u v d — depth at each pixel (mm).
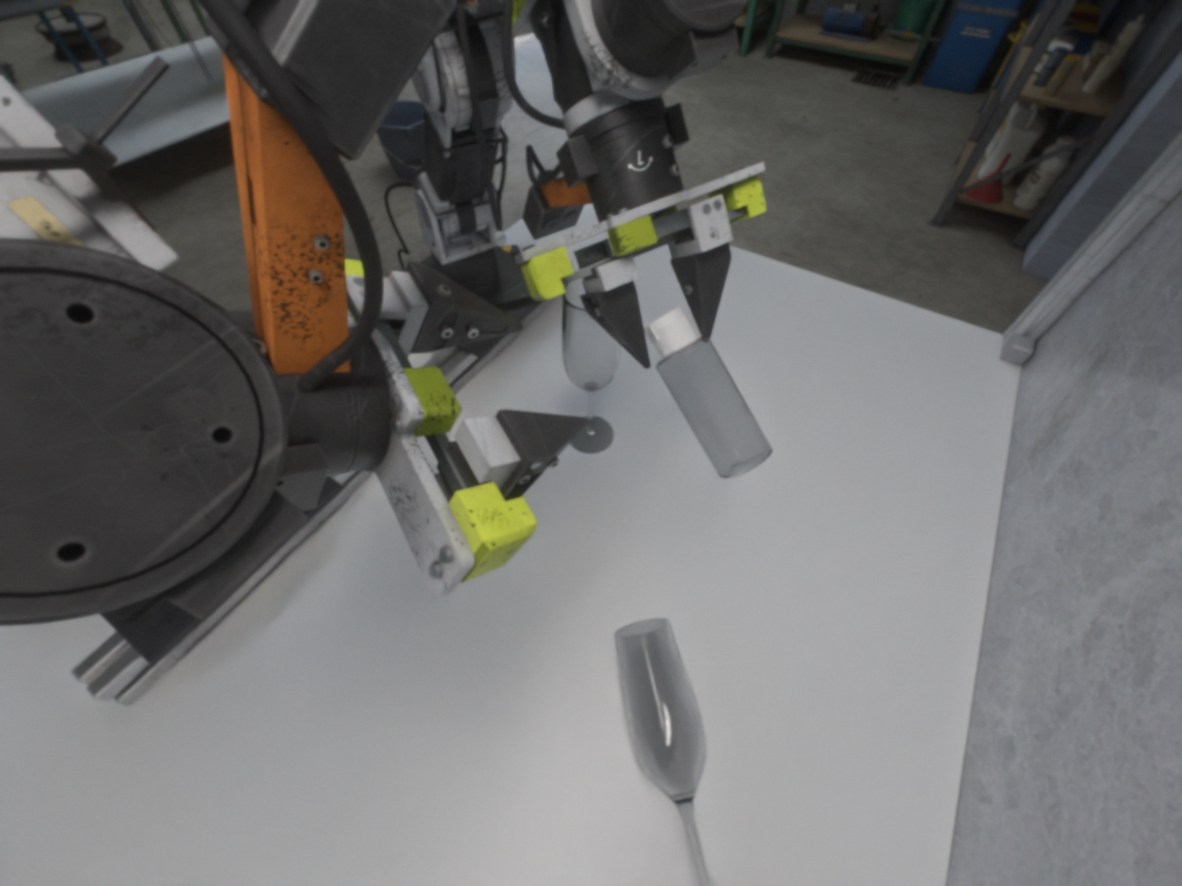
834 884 371
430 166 520
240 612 488
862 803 399
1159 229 523
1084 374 527
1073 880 283
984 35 3019
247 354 91
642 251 305
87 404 76
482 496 169
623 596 498
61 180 102
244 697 444
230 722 432
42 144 100
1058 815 311
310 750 420
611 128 263
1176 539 325
